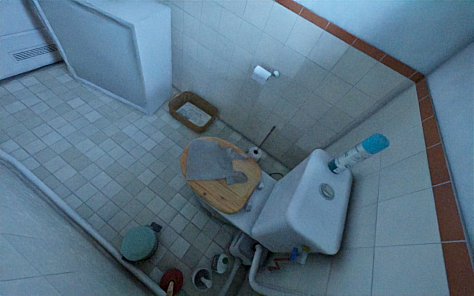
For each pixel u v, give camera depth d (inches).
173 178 52.57
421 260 14.55
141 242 34.81
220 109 65.71
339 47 34.98
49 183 43.83
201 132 63.42
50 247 21.07
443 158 18.32
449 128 20.41
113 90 60.27
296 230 21.73
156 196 48.68
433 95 26.25
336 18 32.78
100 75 56.70
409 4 27.24
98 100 60.07
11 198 25.00
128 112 60.64
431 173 18.43
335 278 20.67
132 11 40.68
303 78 42.47
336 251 21.35
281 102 49.85
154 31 44.74
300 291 24.25
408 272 14.81
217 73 55.78
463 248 12.75
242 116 61.75
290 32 37.93
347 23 32.40
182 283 39.08
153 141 57.29
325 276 22.13
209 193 35.13
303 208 23.12
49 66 62.11
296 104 47.73
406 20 28.40
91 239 38.08
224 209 34.33
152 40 45.56
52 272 17.00
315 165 27.69
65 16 44.08
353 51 34.20
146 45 44.35
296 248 23.20
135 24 38.28
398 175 22.13
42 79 58.76
